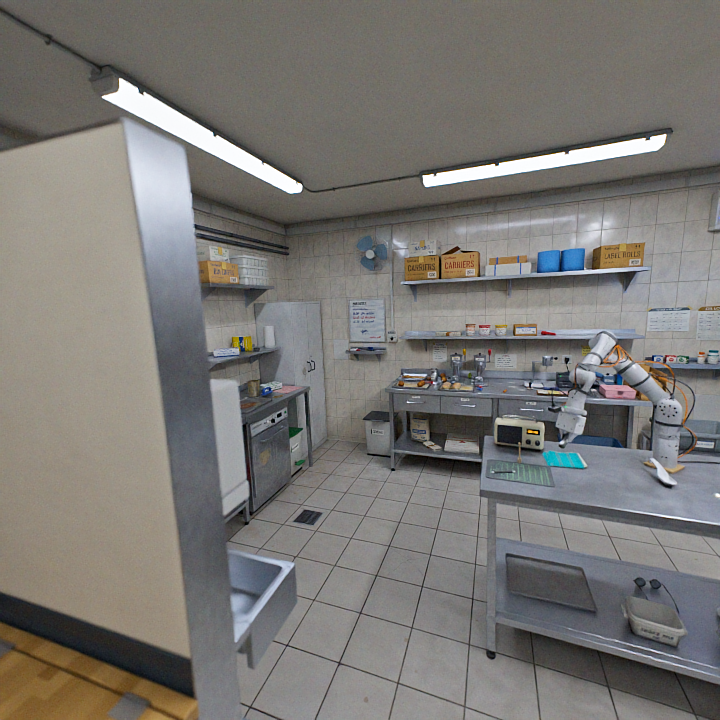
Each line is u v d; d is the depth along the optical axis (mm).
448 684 1721
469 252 3704
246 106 1841
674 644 1616
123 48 1429
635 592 1910
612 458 1946
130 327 719
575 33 1439
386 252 3942
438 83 1708
